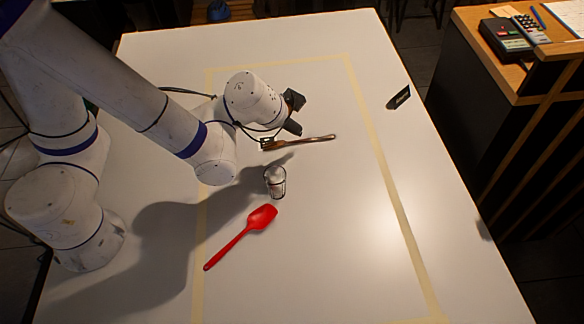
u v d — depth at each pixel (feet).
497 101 3.406
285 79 5.004
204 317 3.063
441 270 3.231
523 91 3.057
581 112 3.293
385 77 4.940
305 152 4.162
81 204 2.984
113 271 3.354
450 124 4.386
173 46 5.622
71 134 2.939
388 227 3.520
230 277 3.272
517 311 2.988
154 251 3.464
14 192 2.824
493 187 4.285
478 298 3.067
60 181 2.873
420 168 3.950
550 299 5.307
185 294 3.192
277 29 5.800
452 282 3.160
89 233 3.142
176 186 3.936
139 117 2.275
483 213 4.804
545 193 4.453
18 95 2.581
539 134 3.555
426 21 10.067
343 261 3.323
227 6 9.722
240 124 3.005
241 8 10.188
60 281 3.314
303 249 3.413
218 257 3.354
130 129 4.517
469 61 3.820
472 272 3.208
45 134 2.867
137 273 3.332
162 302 3.157
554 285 5.430
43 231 2.844
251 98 2.786
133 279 3.298
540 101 3.178
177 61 5.372
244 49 5.492
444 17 10.155
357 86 4.847
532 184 4.323
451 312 3.005
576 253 5.726
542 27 3.732
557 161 3.977
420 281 3.177
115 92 2.127
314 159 4.092
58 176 2.906
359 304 3.077
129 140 4.399
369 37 5.551
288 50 5.428
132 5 8.846
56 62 1.911
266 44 5.551
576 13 3.856
